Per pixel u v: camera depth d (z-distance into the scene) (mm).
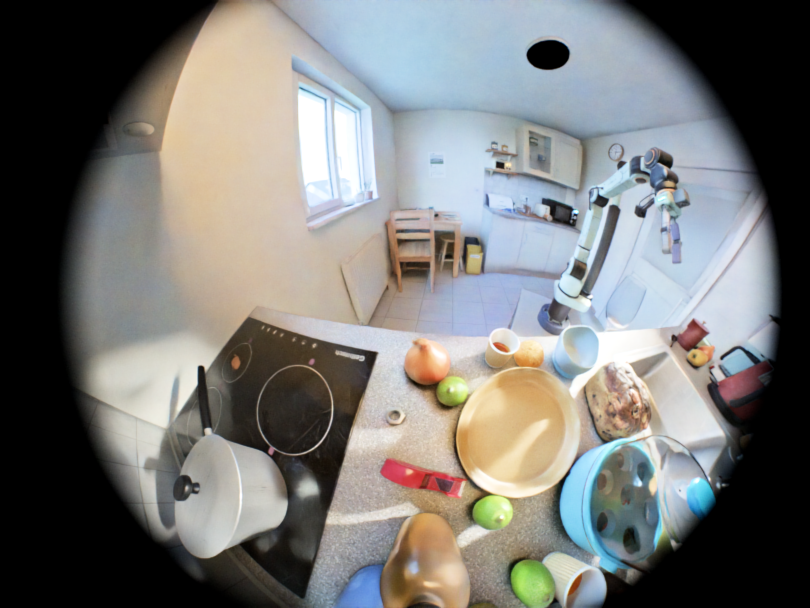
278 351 332
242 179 297
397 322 1674
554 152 1188
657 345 180
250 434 145
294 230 679
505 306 1776
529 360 279
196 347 200
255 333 373
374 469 161
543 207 1669
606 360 241
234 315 380
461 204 2285
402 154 1910
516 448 165
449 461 173
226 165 205
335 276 1122
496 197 1906
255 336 363
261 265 511
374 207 1614
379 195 1684
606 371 165
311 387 270
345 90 556
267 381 257
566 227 1569
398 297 1989
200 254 217
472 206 2272
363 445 195
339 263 1155
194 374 171
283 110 287
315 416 221
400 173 2109
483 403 246
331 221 982
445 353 272
